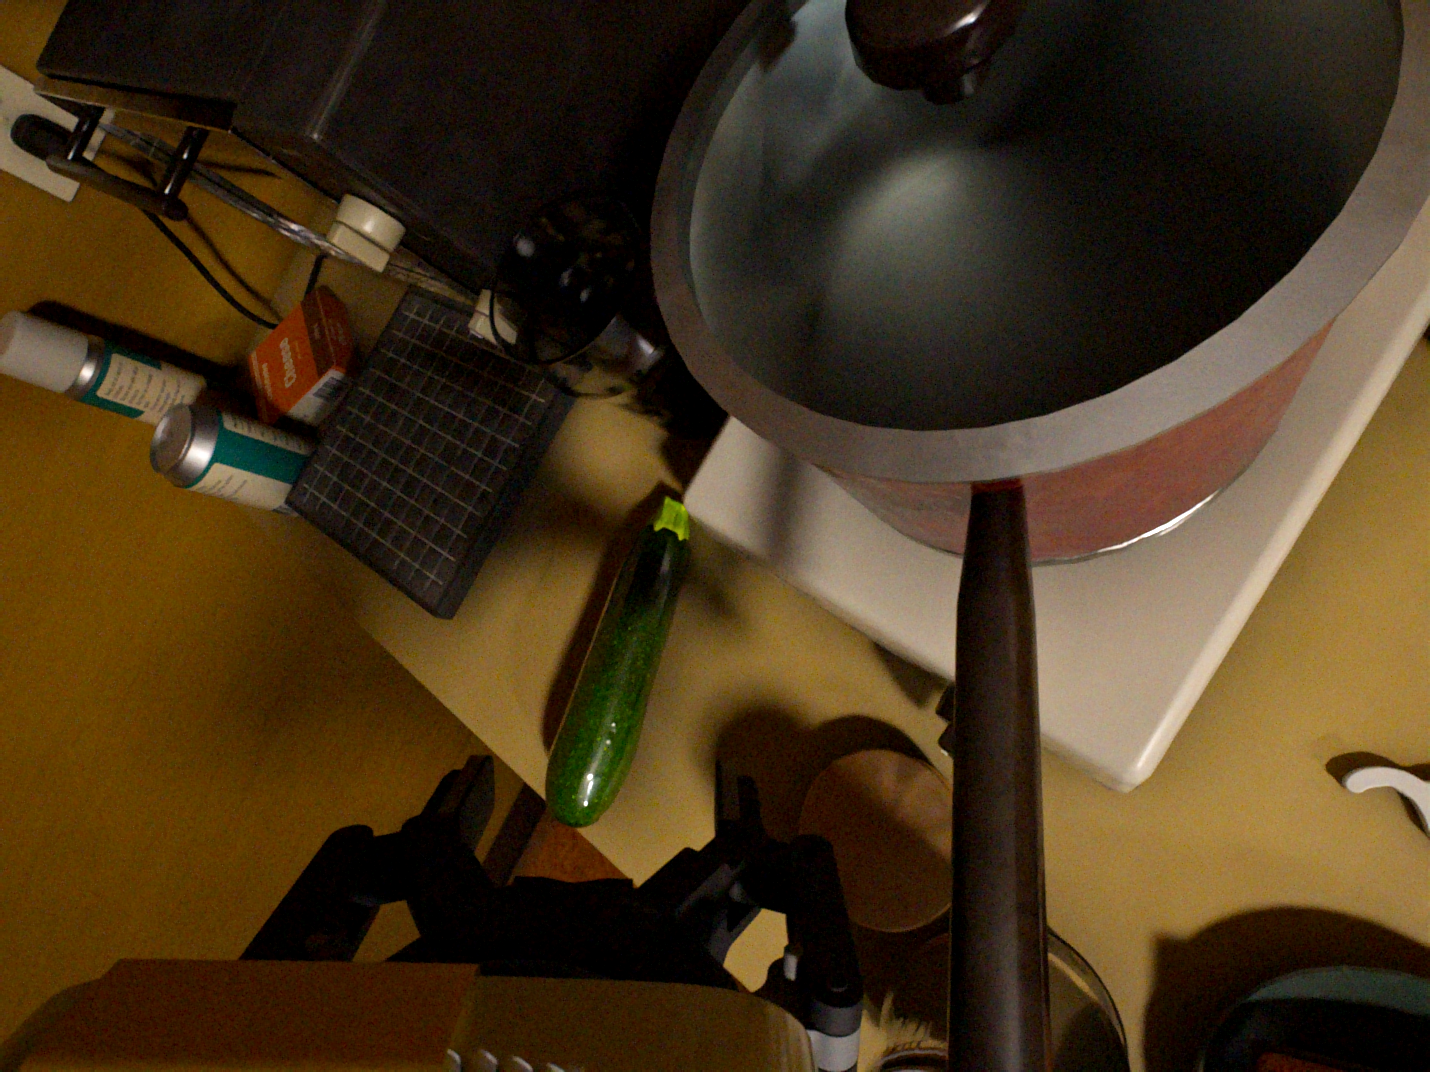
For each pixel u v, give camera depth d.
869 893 0.335
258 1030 0.074
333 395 0.643
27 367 0.564
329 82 0.288
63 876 0.837
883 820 0.339
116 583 0.757
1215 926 0.291
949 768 0.351
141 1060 0.070
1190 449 0.195
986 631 0.178
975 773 0.169
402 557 0.519
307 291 0.718
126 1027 0.073
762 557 0.361
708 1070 0.073
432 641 0.533
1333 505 0.305
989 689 0.173
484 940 0.159
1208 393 0.158
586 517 0.492
